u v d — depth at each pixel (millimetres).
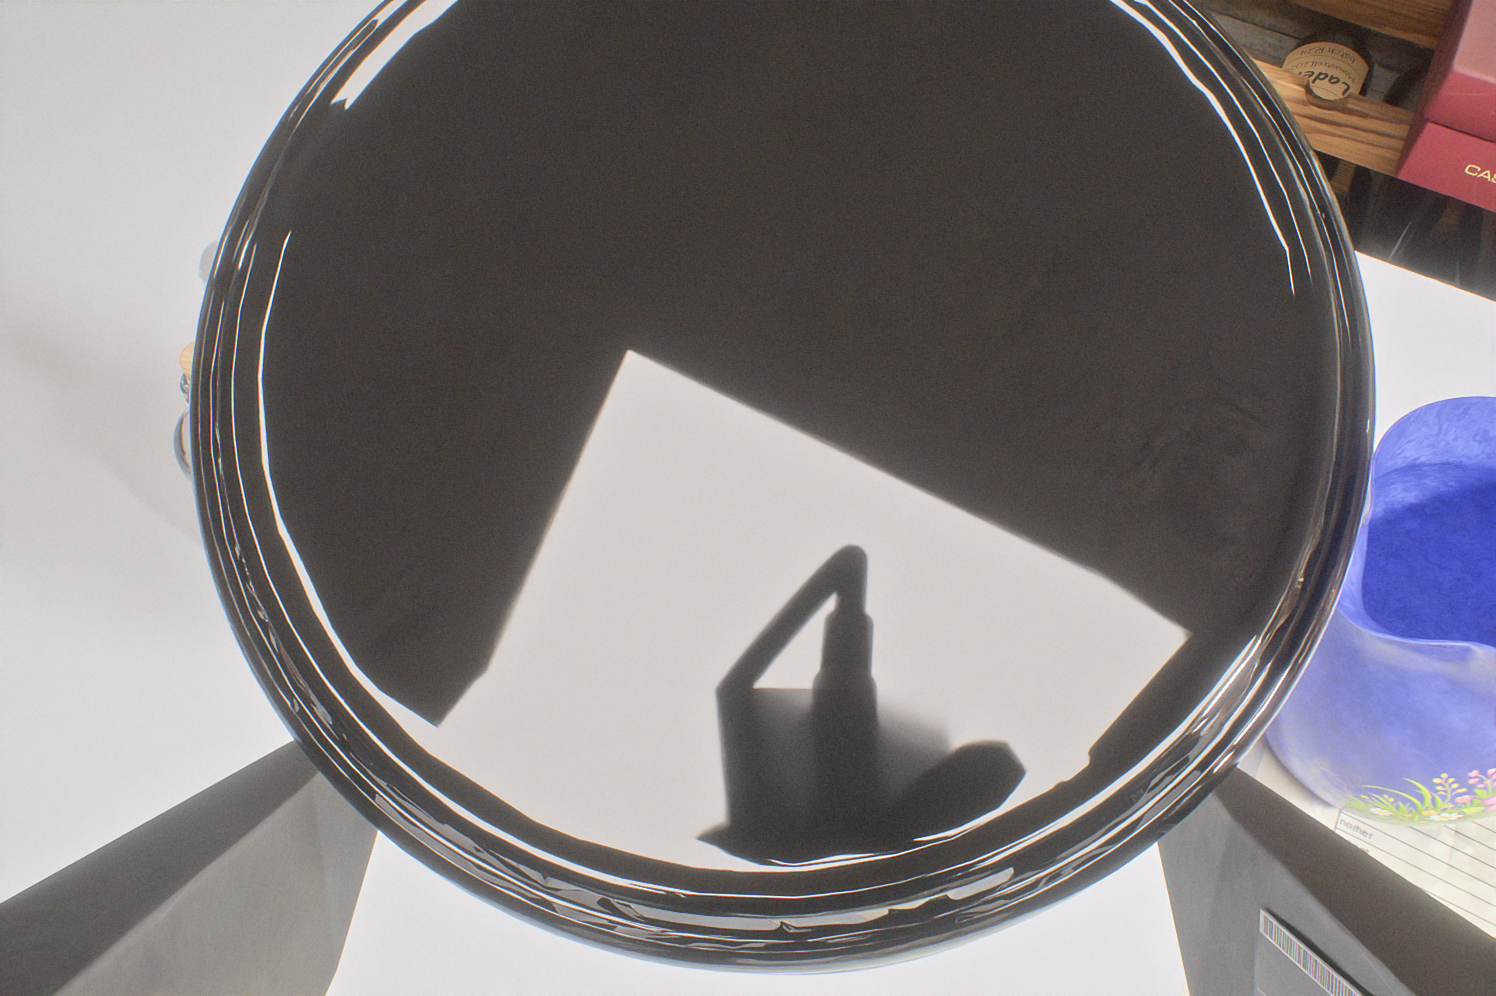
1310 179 91
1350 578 323
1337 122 947
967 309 88
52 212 539
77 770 396
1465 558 417
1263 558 82
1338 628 351
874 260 89
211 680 416
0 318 502
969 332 87
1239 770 103
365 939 371
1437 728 338
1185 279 88
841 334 88
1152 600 82
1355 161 963
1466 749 338
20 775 393
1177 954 384
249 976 88
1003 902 79
